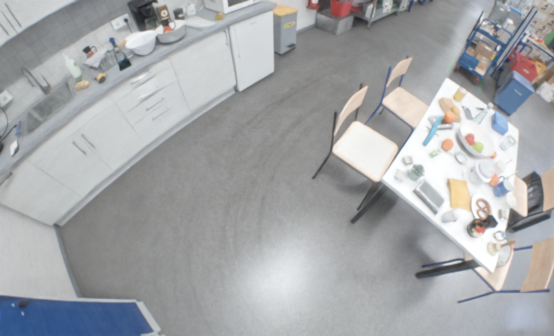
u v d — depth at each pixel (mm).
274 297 1396
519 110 2538
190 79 1826
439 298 1319
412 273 1442
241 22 1785
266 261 1531
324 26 3318
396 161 1102
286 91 2471
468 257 1064
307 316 1324
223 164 1961
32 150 1045
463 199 956
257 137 2118
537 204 1214
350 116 2273
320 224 1677
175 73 1669
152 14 1485
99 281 1372
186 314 1310
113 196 1777
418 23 3940
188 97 1940
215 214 1717
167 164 1962
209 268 1495
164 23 1370
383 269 1475
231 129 2173
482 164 988
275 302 1378
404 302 1333
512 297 1224
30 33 945
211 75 1976
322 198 1791
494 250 790
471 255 829
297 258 1542
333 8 3065
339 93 2467
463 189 992
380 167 1413
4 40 705
